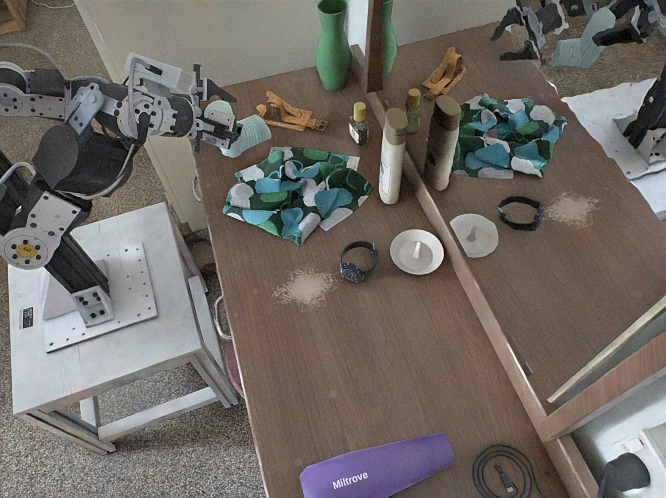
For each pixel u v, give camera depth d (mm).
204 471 1434
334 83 1186
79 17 2615
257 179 1044
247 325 891
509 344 801
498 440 780
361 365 848
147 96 606
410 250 964
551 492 740
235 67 1365
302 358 857
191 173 1633
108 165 635
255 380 838
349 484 682
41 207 618
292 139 1131
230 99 1068
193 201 1743
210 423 1505
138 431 1496
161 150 1519
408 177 1052
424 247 967
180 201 1724
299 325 889
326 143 1122
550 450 754
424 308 903
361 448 778
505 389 822
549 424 694
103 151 623
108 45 1210
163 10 1182
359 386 829
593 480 693
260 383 835
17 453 1469
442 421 797
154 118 624
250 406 815
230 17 1246
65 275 1065
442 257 937
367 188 1044
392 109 883
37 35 2539
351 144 1119
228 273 949
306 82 1233
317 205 998
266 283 936
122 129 599
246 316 901
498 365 844
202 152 1115
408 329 882
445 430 790
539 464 761
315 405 814
